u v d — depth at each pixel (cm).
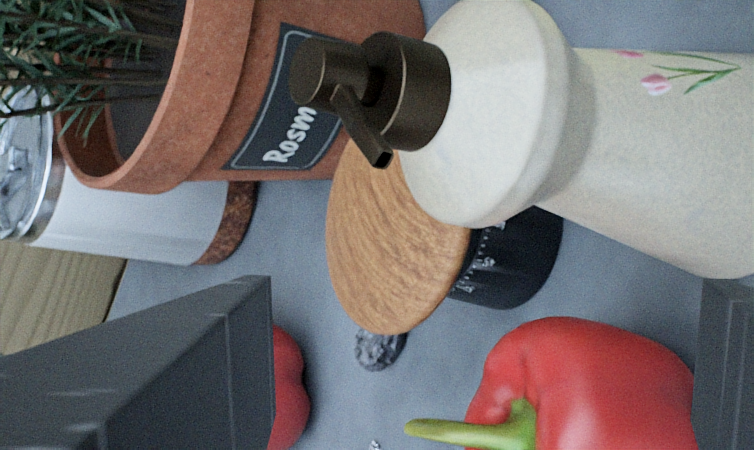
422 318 50.5
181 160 57.0
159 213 71.6
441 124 37.1
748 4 47.1
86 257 86.9
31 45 57.0
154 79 59.6
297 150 60.5
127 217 70.9
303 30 57.6
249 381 8.4
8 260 84.6
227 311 7.8
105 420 5.9
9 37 57.6
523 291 53.9
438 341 59.3
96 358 6.8
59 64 61.1
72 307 88.3
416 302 50.3
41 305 87.3
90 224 70.3
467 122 37.0
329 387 66.1
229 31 54.6
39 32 60.6
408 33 62.0
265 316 8.7
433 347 59.6
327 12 58.7
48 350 7.0
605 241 51.4
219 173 60.5
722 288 8.4
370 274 52.2
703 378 8.7
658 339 48.5
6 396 6.2
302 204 70.6
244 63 56.0
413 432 46.2
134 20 59.1
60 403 6.1
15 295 86.1
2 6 52.4
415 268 50.2
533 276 53.4
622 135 39.1
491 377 46.1
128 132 63.1
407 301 50.6
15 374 6.5
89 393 6.3
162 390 6.6
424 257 49.9
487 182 37.3
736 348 8.0
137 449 6.3
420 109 36.5
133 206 70.7
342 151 62.1
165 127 55.1
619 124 39.1
